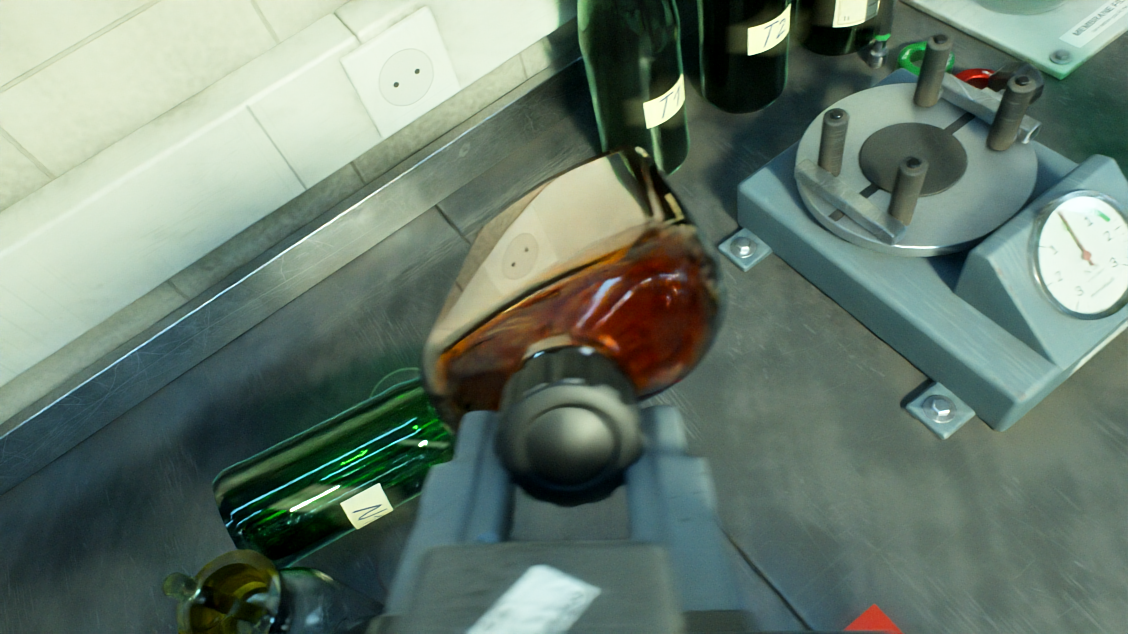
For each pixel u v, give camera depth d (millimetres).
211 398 725
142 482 691
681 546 136
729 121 771
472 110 769
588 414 158
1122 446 533
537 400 157
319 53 586
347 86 612
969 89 607
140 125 590
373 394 688
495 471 162
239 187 615
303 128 614
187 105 586
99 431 732
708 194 727
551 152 801
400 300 739
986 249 512
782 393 606
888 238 558
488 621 82
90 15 523
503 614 83
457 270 744
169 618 616
